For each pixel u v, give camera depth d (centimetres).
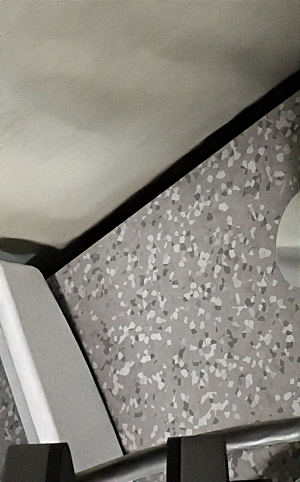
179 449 14.2
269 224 41.3
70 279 47.5
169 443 14.3
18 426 42.3
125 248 45.7
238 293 41.8
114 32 38.0
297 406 39.5
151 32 38.6
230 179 42.7
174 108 42.9
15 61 37.9
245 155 42.4
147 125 43.4
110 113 42.0
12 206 45.7
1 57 37.5
